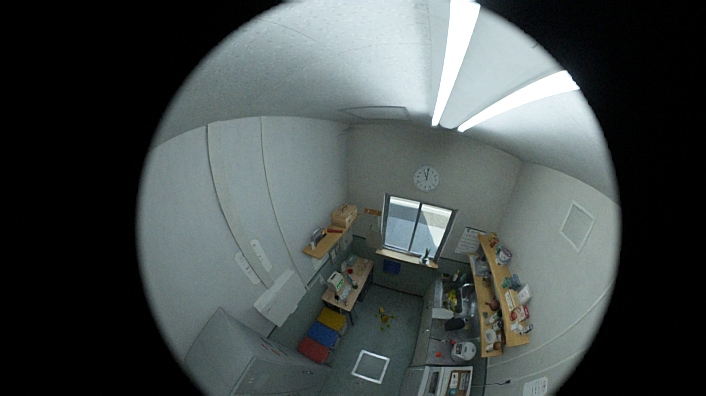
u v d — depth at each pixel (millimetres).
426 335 1359
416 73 218
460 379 538
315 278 1445
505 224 1143
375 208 1760
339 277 1713
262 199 667
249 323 563
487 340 632
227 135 298
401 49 121
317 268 1456
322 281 1592
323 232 1297
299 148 828
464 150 1077
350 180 1664
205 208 303
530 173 716
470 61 74
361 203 1788
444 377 596
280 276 902
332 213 1470
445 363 848
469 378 491
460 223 1482
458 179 1250
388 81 294
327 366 1184
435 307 1460
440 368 692
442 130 1030
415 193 1495
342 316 1606
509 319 527
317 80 253
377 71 231
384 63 186
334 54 134
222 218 416
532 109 117
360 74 249
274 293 765
